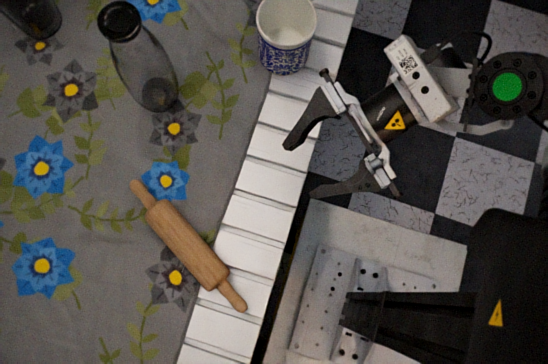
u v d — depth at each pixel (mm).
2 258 674
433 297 414
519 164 1454
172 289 666
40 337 651
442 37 1545
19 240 669
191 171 698
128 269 672
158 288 667
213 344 652
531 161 1457
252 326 657
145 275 670
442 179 1441
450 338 352
